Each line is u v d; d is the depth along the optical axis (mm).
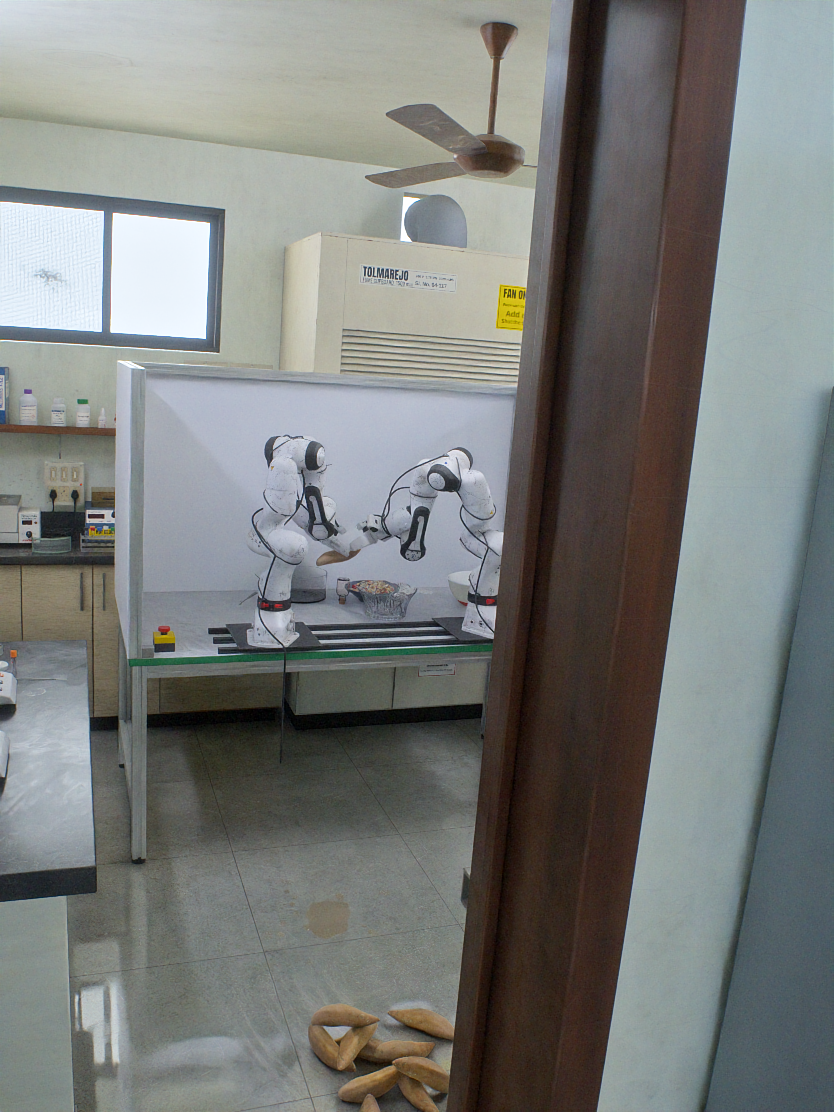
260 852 3365
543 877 609
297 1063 2356
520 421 640
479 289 4217
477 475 3398
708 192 487
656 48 484
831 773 529
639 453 508
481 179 4839
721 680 568
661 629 539
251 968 2719
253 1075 2303
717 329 512
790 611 575
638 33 499
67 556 3975
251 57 3032
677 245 488
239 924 2927
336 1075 2326
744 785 595
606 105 531
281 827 3556
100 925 2858
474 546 3535
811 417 547
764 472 544
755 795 600
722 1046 616
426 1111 2205
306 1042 2434
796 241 517
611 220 528
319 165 4586
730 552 549
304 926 2943
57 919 1795
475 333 4258
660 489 518
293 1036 2453
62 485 4456
